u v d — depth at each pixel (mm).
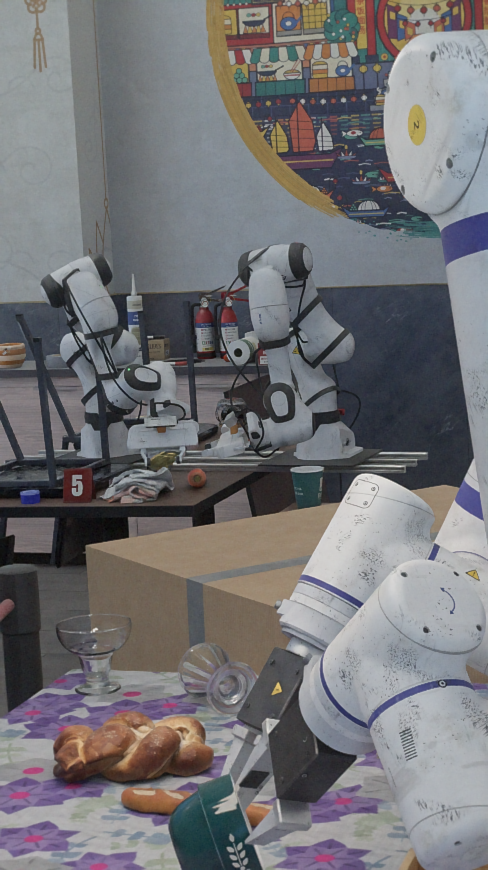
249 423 5255
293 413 5273
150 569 3626
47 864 2232
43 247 8786
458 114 1346
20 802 2456
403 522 2054
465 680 1664
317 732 1754
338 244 8711
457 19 8385
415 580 1662
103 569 3801
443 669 1649
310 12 8583
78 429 7935
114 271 9072
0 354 8002
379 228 8640
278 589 3374
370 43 8521
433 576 1675
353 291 8712
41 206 8757
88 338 5479
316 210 8718
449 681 1649
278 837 1886
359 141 8606
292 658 2052
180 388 7766
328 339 5516
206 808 1944
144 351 6053
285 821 1832
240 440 5256
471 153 1351
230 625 3385
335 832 2286
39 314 8832
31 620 3227
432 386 8667
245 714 2061
